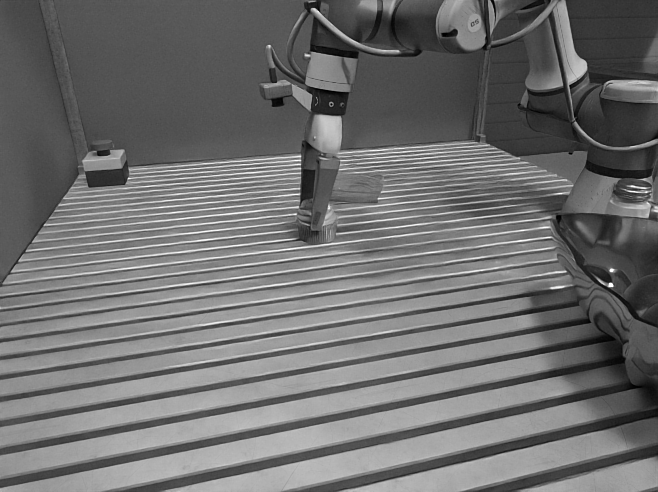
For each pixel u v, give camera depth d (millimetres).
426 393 422
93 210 825
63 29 927
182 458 363
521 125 3936
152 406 412
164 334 512
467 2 494
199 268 633
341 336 497
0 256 611
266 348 481
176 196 882
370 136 1169
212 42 999
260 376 448
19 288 592
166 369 457
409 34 566
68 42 938
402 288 581
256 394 423
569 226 543
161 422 403
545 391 422
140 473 352
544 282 590
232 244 697
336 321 522
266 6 995
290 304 553
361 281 598
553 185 912
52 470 358
